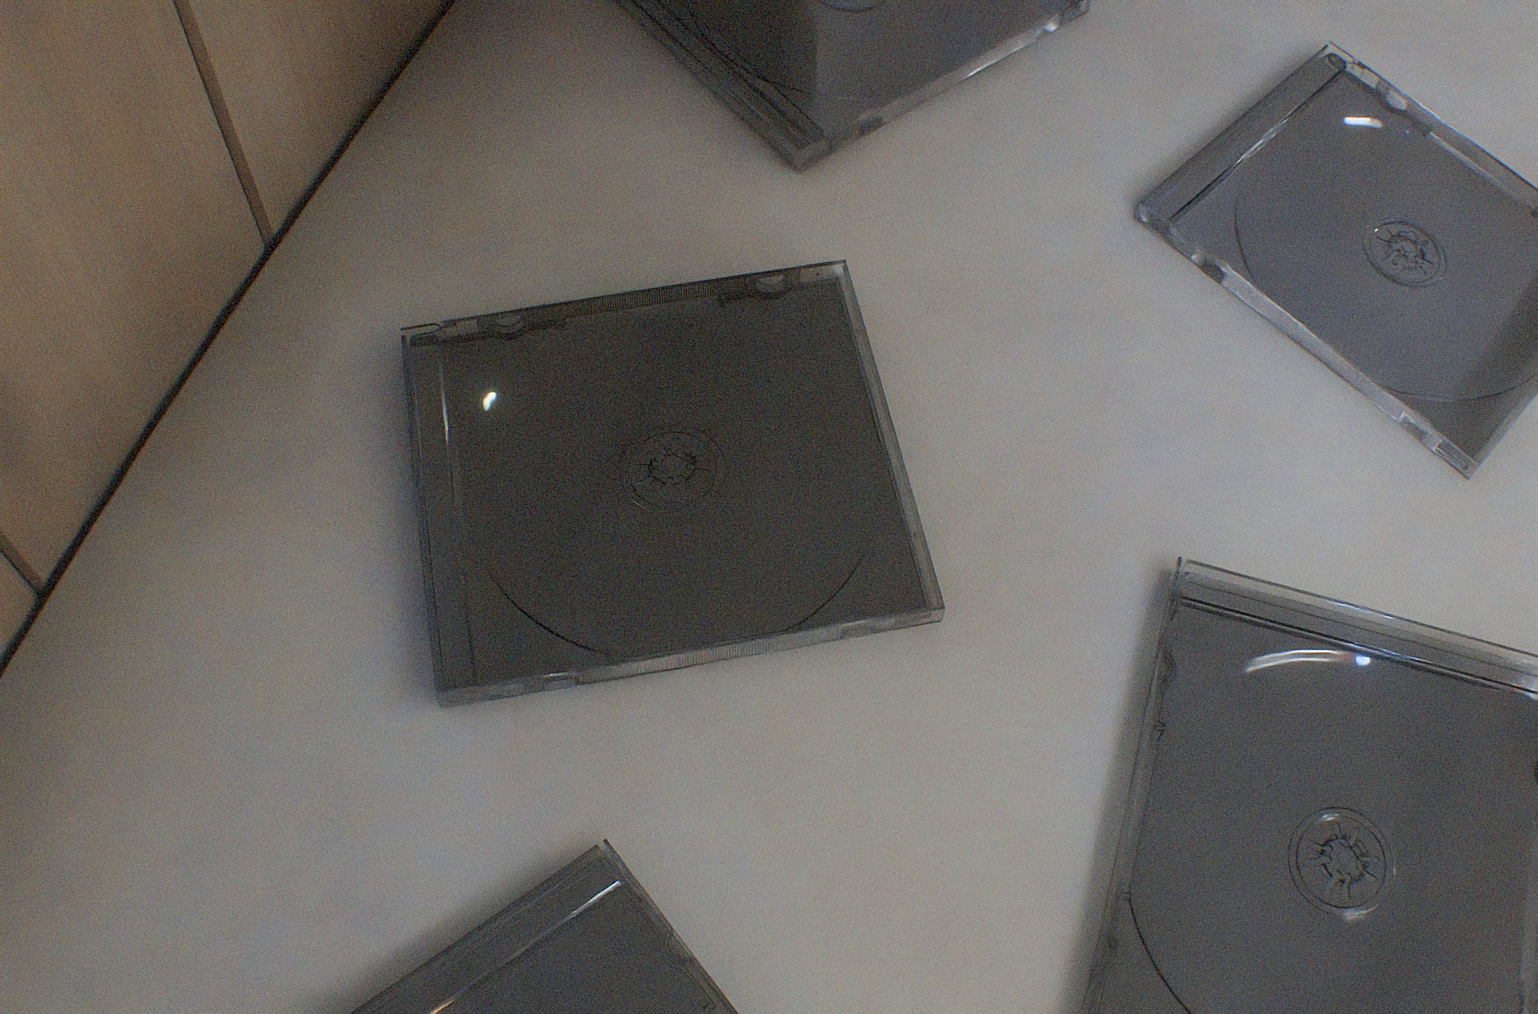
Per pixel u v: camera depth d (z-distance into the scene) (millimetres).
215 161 444
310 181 504
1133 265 492
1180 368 472
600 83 527
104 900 379
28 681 409
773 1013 372
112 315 419
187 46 408
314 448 450
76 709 406
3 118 344
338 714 408
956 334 476
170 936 376
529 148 511
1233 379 471
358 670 415
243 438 451
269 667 415
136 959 372
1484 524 447
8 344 377
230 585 427
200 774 398
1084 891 390
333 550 433
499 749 405
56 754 399
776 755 407
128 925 376
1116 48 544
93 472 436
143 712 406
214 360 465
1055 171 512
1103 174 512
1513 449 462
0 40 332
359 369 464
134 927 376
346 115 512
